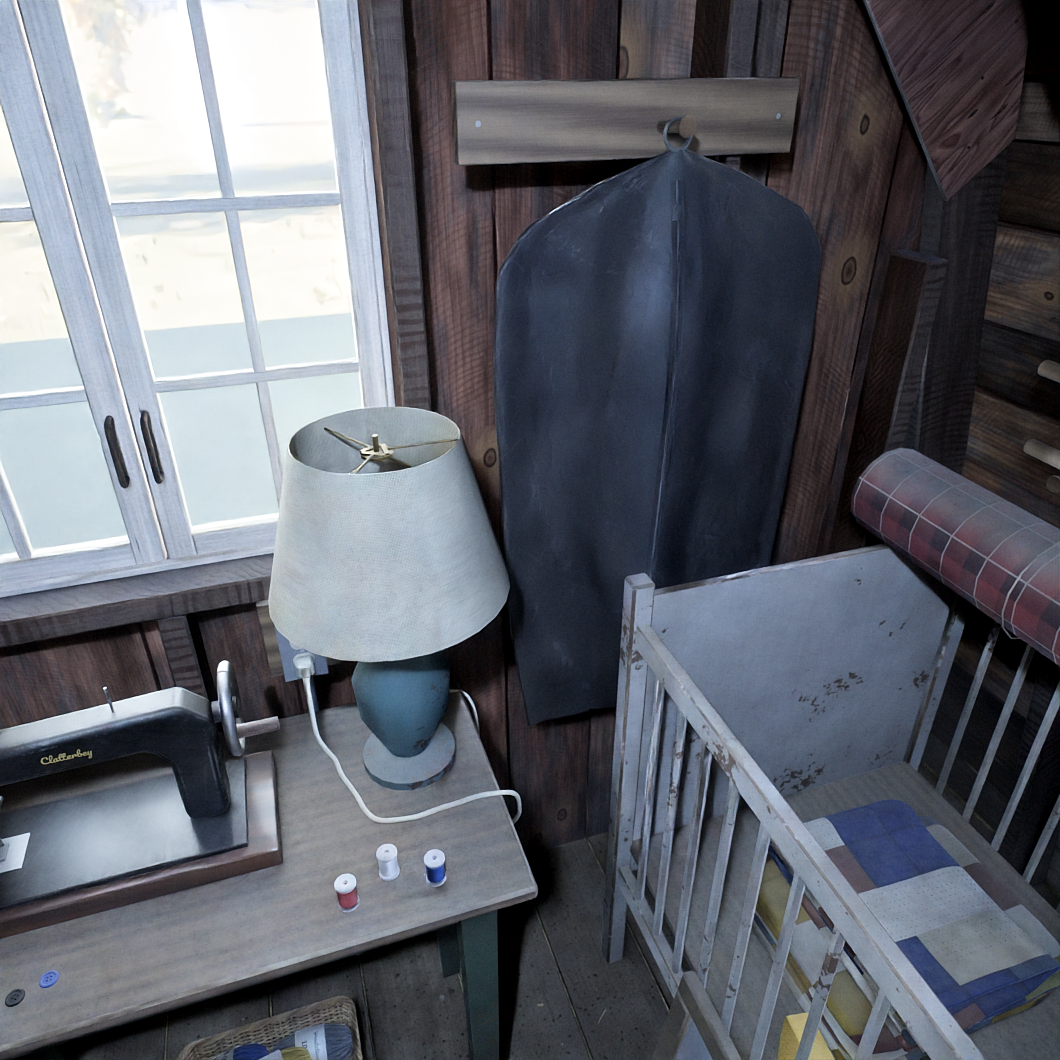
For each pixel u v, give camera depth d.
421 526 0.974
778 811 0.979
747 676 1.475
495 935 1.200
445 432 1.116
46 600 1.248
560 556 1.382
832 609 1.461
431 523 0.980
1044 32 1.287
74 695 1.411
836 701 1.596
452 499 1.000
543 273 1.134
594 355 1.217
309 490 0.963
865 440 1.654
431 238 1.237
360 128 1.107
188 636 1.308
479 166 1.209
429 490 0.972
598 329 1.198
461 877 1.113
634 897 1.548
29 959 1.014
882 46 1.242
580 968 1.761
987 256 1.502
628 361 1.240
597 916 1.869
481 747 1.327
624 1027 1.652
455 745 1.319
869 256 1.503
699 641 1.390
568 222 1.112
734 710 1.509
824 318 1.537
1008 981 1.209
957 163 1.374
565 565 1.393
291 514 0.996
